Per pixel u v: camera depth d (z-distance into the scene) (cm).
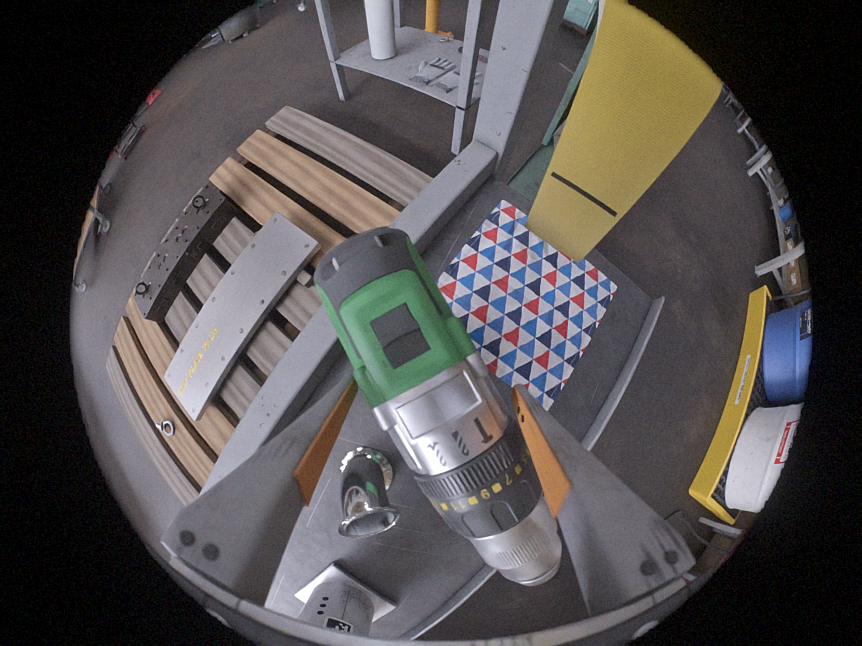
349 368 32.7
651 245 108.0
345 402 11.0
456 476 10.3
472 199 37.4
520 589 79.9
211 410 74.3
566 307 35.2
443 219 33.5
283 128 94.8
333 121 112.0
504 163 37.9
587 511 5.7
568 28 149.8
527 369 33.5
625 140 9.3
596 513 5.5
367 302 10.9
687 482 89.2
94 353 83.5
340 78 100.4
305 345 28.0
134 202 101.7
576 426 32.6
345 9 143.6
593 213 14.5
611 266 36.7
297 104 114.3
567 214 16.1
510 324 34.3
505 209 37.3
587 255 36.8
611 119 8.9
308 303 82.3
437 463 10.5
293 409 28.9
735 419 84.0
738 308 106.5
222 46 140.9
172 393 73.9
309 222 87.0
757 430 68.4
